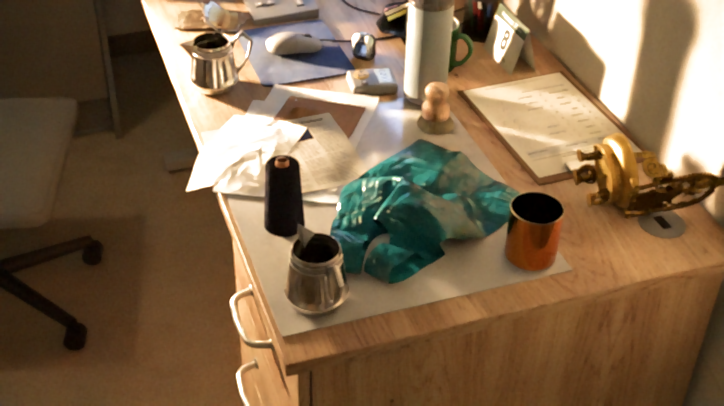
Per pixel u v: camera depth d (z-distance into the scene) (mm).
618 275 1536
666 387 1744
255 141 1786
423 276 1522
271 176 1516
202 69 1881
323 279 1406
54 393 2300
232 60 1900
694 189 1599
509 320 1480
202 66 1878
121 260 2663
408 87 1878
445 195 1664
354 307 1467
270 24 2146
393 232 1554
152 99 3288
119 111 3228
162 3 2213
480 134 1831
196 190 2908
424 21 1779
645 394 1735
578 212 1656
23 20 2783
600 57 1901
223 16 2146
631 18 1777
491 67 2021
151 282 2598
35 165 2199
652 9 1712
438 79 1854
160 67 3449
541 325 1528
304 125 1826
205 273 2629
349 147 1778
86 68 2930
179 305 2533
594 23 1898
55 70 2902
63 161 2252
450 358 1503
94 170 2976
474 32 2090
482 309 1472
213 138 1800
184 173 2972
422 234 1538
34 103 2395
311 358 1390
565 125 1853
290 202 1541
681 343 1680
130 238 2735
